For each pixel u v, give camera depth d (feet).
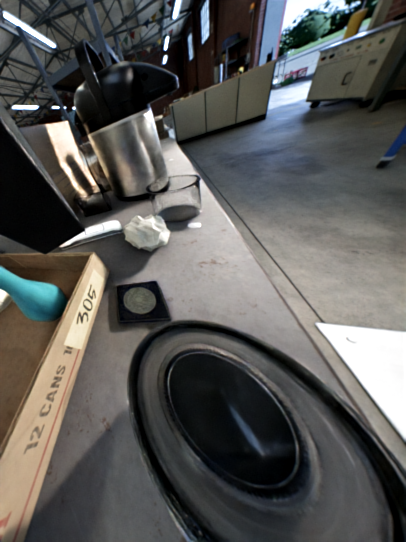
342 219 2.761
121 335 0.564
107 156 1.204
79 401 0.460
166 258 0.774
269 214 3.414
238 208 3.904
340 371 1.544
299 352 0.390
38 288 0.625
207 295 0.571
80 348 0.535
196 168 6.840
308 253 2.509
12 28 11.655
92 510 0.319
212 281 0.605
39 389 0.388
